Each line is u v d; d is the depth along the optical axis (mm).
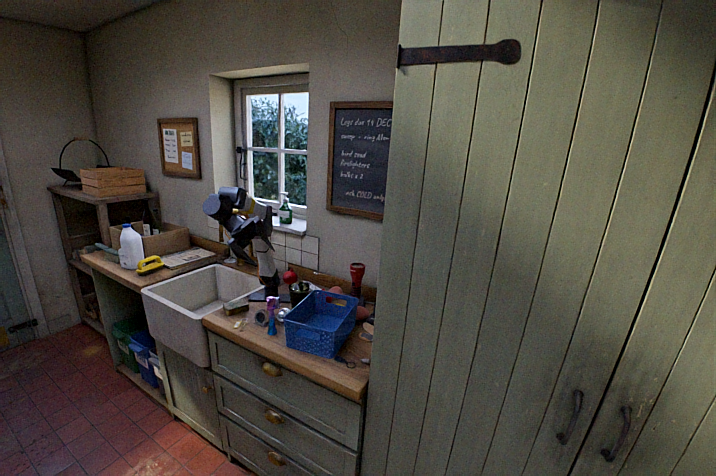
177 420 1814
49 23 1987
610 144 540
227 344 1267
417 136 708
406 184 749
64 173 2133
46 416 1724
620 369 620
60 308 2502
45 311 2408
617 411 641
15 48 1899
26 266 2228
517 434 768
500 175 645
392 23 1151
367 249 1460
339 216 1490
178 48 1747
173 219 2187
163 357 1612
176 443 1669
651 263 552
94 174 1886
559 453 726
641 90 498
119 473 1471
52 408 1784
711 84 456
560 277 636
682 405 577
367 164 1341
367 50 1224
